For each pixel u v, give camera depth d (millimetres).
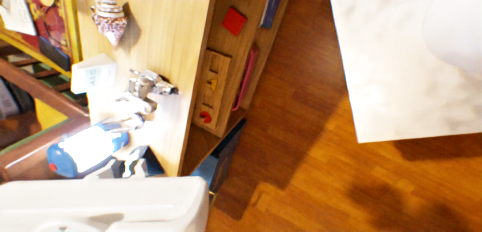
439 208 1022
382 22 350
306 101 1046
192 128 874
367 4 348
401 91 382
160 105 500
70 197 186
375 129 428
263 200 1462
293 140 1169
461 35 255
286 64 1006
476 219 978
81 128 704
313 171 1206
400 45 354
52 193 189
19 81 815
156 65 453
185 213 169
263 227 1587
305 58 962
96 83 490
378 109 410
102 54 487
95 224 156
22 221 164
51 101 785
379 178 1074
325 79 968
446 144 894
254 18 625
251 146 1299
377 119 418
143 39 437
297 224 1437
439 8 300
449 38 282
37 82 790
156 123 534
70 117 781
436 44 317
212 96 779
